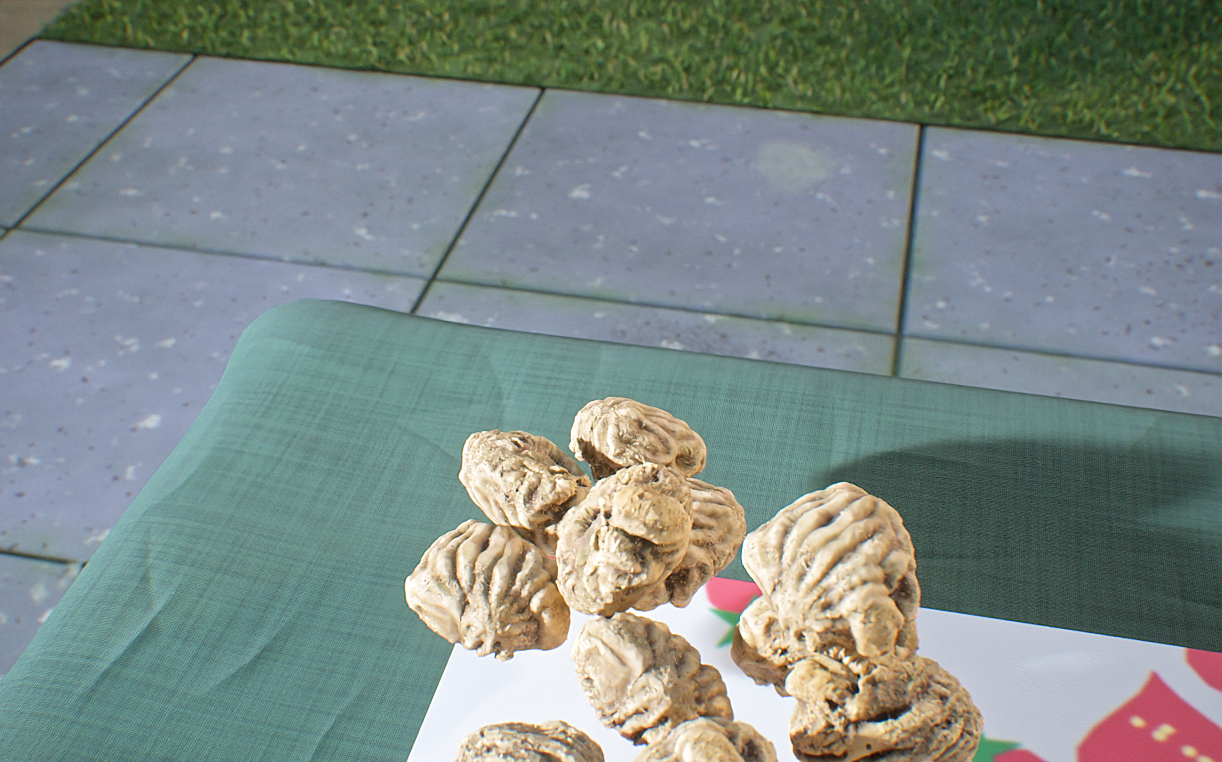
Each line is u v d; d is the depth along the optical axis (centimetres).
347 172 221.4
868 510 35.4
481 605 38.5
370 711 41.4
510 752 34.3
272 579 45.4
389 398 52.7
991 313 191.1
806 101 240.8
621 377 53.3
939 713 34.4
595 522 37.2
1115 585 45.5
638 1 274.6
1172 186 218.5
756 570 35.2
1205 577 45.8
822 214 211.3
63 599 45.0
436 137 230.6
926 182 219.3
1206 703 41.6
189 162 223.8
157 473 49.8
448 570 39.2
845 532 34.7
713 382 53.0
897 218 210.4
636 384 53.0
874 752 34.6
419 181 219.2
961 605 44.8
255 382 53.1
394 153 226.3
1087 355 184.1
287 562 46.1
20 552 155.1
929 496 48.7
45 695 41.2
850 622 33.7
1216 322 189.6
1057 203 214.3
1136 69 249.3
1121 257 202.3
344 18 264.6
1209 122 235.0
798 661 36.7
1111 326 188.8
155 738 40.4
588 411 43.6
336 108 238.8
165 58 253.9
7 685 42.0
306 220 209.9
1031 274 198.8
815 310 191.3
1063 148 228.1
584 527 37.8
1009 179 220.1
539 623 38.9
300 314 56.3
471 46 258.1
